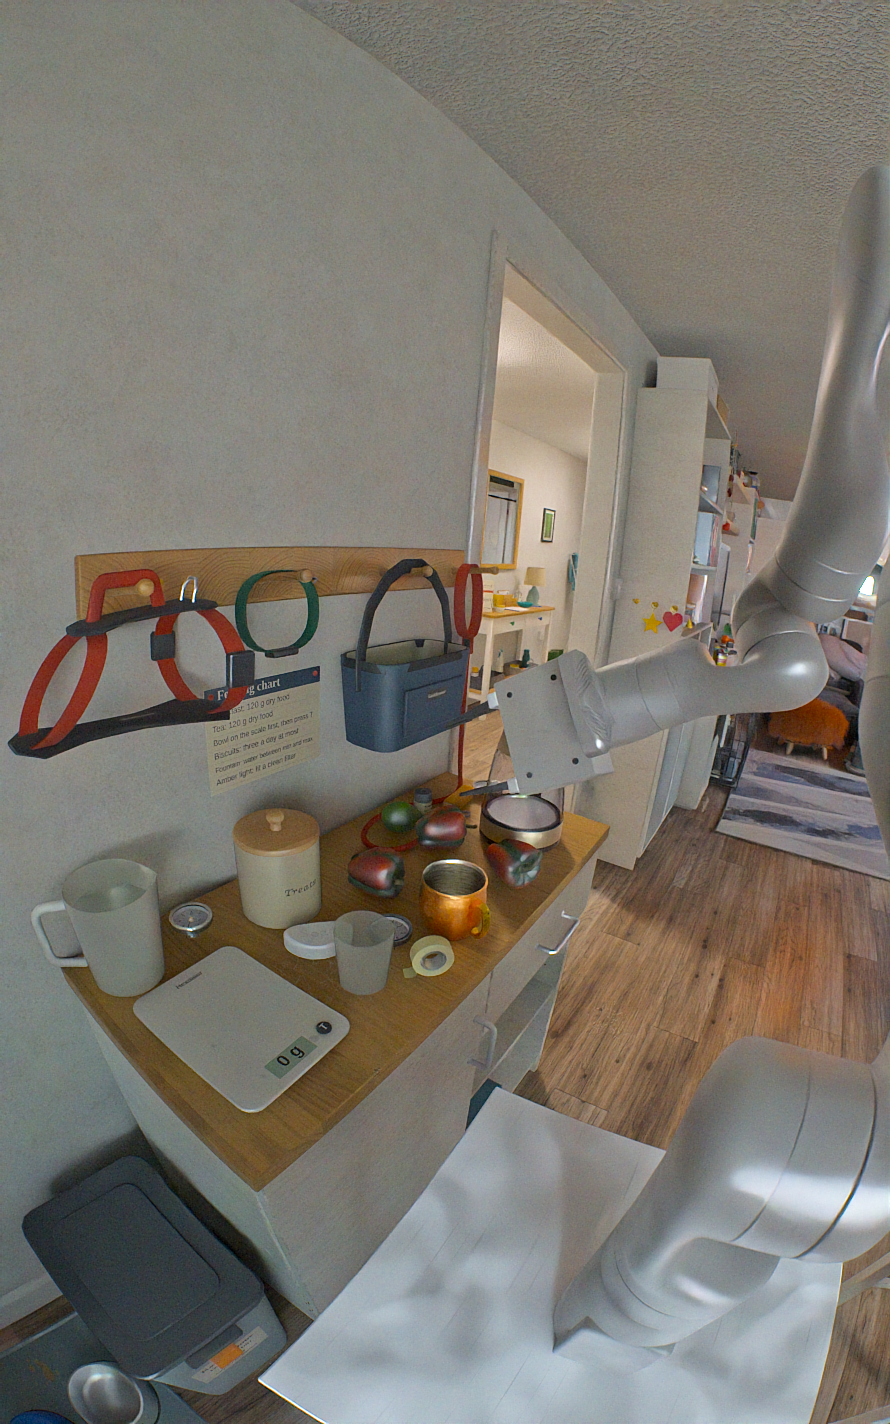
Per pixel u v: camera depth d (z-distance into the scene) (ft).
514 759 1.808
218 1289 1.514
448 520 3.747
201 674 2.421
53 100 0.878
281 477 2.515
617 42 1.561
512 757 1.813
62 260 1.300
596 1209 1.164
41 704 1.791
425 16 1.482
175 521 2.112
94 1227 1.607
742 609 1.395
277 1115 1.507
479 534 4.019
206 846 2.640
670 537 6.644
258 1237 1.726
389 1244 1.043
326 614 3.014
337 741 3.332
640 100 2.055
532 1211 1.165
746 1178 0.458
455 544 3.886
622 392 5.986
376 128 2.125
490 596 13.556
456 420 3.536
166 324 1.765
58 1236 1.475
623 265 4.506
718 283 4.435
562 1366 0.709
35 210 1.111
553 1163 1.323
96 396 1.645
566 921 3.504
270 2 1.201
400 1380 0.667
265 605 2.645
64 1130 1.980
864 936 6.226
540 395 10.325
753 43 1.275
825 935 6.321
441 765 4.425
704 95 1.854
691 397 6.043
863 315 0.596
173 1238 1.703
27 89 0.764
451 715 3.377
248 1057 1.661
